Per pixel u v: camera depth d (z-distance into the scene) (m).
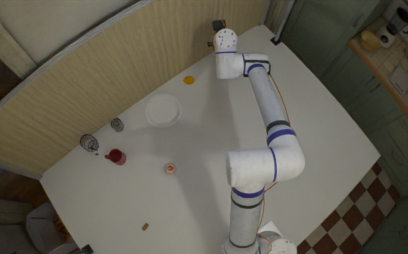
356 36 1.825
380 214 2.282
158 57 1.446
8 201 1.814
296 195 1.557
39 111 1.087
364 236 2.216
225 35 1.200
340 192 1.565
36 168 1.433
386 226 2.027
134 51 1.256
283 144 0.904
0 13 0.635
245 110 1.710
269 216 1.516
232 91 1.746
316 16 1.988
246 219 0.978
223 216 1.511
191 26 1.400
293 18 2.231
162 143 1.629
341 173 1.603
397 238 1.717
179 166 1.591
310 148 1.648
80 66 1.069
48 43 0.907
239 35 1.882
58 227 2.087
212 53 1.829
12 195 2.219
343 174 1.601
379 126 2.077
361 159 1.634
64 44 0.976
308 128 1.688
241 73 1.280
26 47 0.836
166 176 1.571
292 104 1.734
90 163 1.575
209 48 1.756
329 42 2.056
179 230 1.478
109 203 1.508
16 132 1.062
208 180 1.572
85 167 1.566
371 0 1.422
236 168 0.848
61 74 1.019
